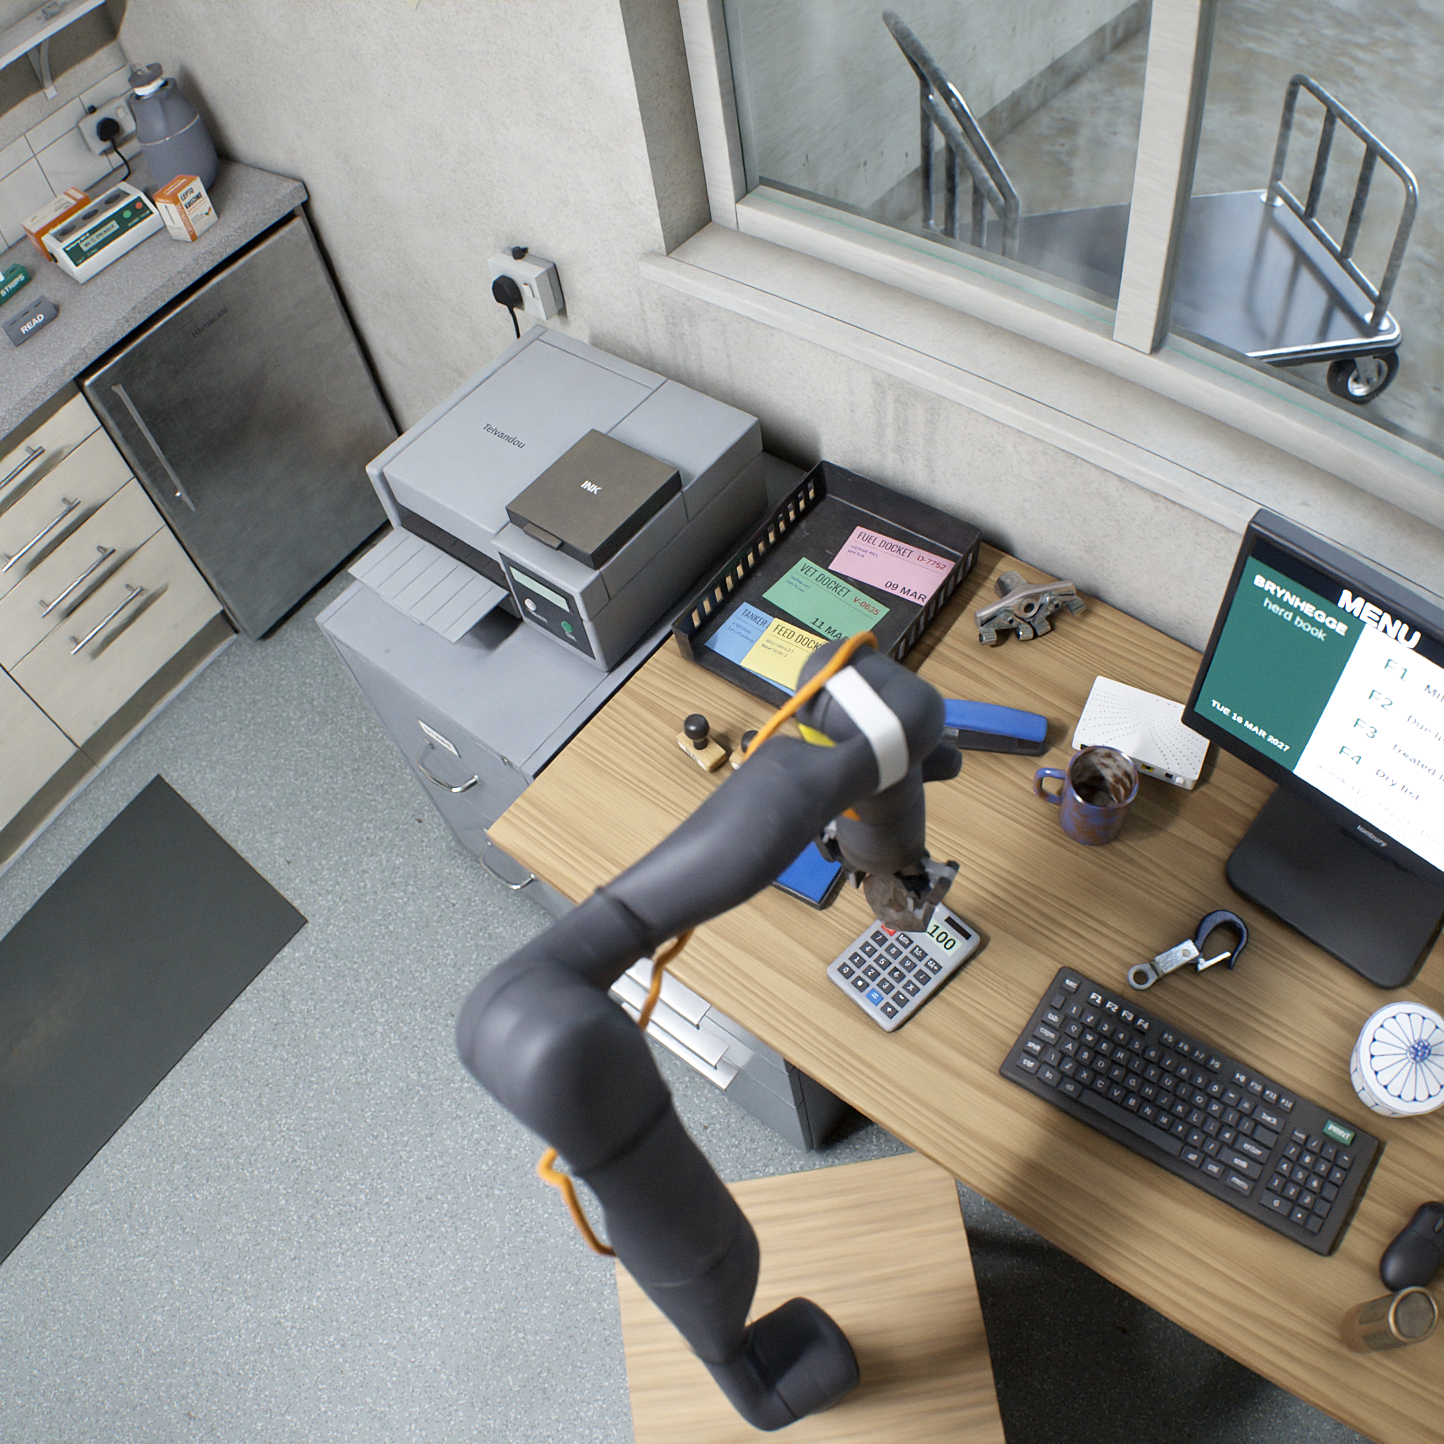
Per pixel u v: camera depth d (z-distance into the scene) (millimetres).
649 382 1597
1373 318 2362
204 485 2241
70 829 2404
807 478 1578
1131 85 3577
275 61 1793
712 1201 736
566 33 1340
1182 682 1403
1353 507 1190
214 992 2143
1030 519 1491
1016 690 1427
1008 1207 1101
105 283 1968
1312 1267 1015
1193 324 2417
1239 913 1233
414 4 1460
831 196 2860
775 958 1278
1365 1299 986
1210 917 1219
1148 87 1022
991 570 1533
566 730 1513
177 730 2515
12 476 1860
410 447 1589
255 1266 1847
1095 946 1237
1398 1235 994
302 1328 1780
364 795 2356
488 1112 1966
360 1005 2103
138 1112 2025
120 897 2286
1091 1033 1165
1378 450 1172
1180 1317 1013
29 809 2355
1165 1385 1579
